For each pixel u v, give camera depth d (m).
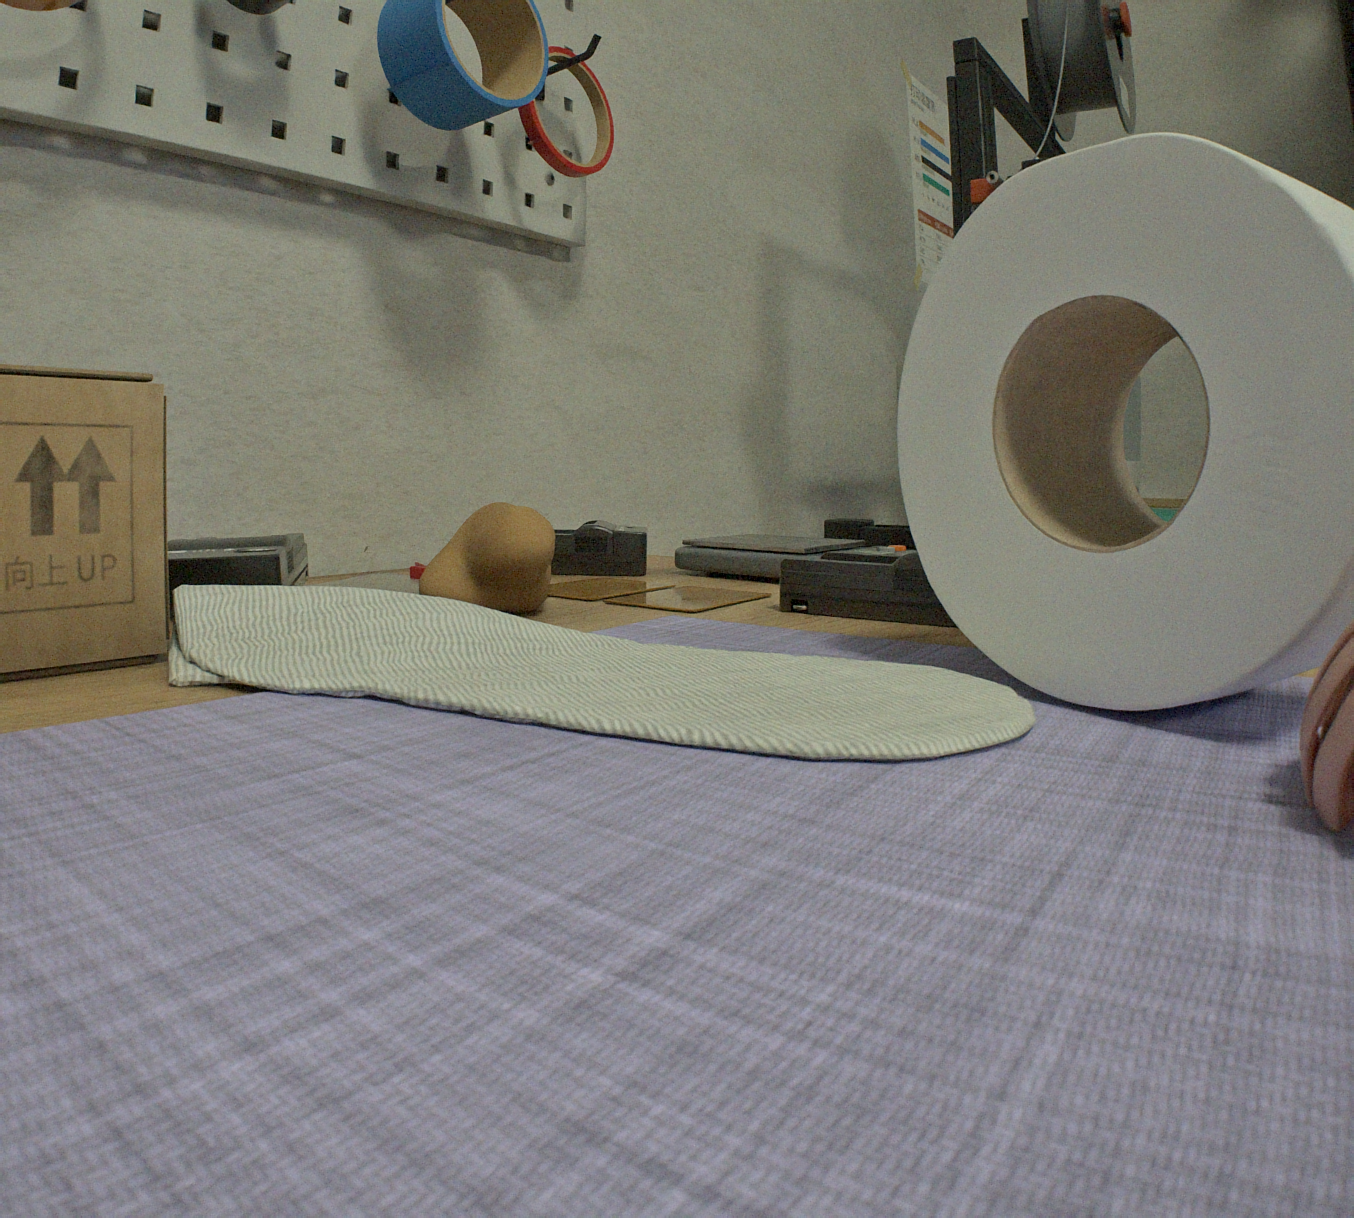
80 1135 0.073
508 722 0.227
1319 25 1.141
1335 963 0.094
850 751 0.192
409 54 0.489
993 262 0.250
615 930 0.121
